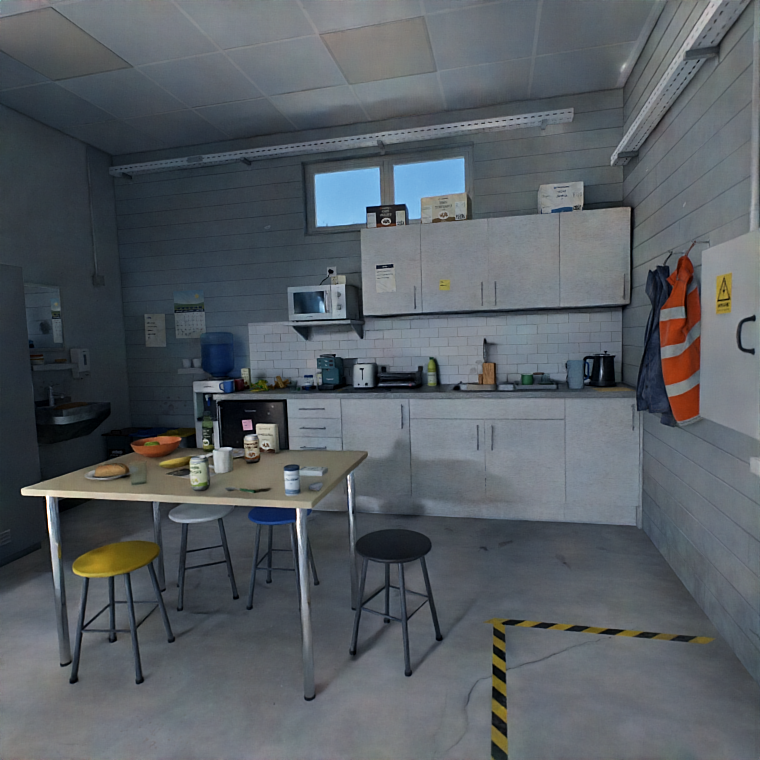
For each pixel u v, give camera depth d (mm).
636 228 3321
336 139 3981
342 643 2154
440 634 2155
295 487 1765
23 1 2514
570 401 3305
